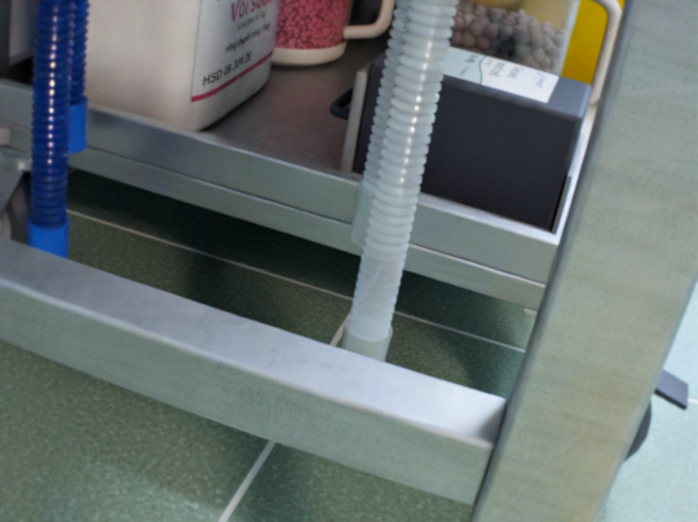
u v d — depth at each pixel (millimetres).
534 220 623
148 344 276
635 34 190
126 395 653
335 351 282
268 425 275
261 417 275
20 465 570
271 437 277
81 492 561
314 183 593
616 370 226
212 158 610
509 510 256
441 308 825
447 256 584
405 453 264
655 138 198
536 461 246
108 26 637
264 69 773
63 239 582
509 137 604
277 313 777
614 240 212
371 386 270
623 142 201
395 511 595
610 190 207
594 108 903
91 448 598
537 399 237
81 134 599
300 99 784
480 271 580
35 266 296
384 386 271
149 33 631
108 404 640
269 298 795
